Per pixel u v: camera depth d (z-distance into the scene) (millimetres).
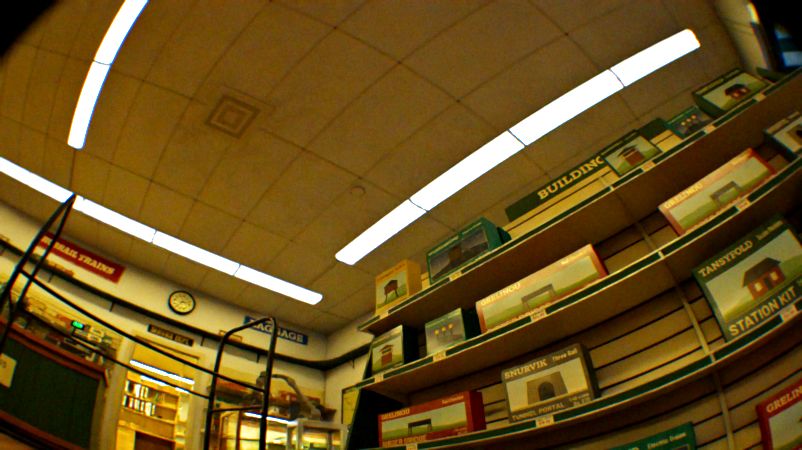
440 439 922
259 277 4346
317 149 2880
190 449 3241
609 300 847
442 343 1167
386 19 1799
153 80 1898
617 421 768
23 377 1109
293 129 2666
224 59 1924
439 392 1319
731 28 1018
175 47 1669
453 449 1087
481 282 1250
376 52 2075
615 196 893
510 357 1135
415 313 1417
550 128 2635
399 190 3359
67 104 1701
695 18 1183
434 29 1891
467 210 3615
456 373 1237
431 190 3283
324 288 4733
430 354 1181
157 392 5199
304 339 5532
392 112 2595
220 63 1950
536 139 2823
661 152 790
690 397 634
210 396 1583
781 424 285
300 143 2805
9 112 1301
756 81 461
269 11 1594
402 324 1492
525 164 3085
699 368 505
